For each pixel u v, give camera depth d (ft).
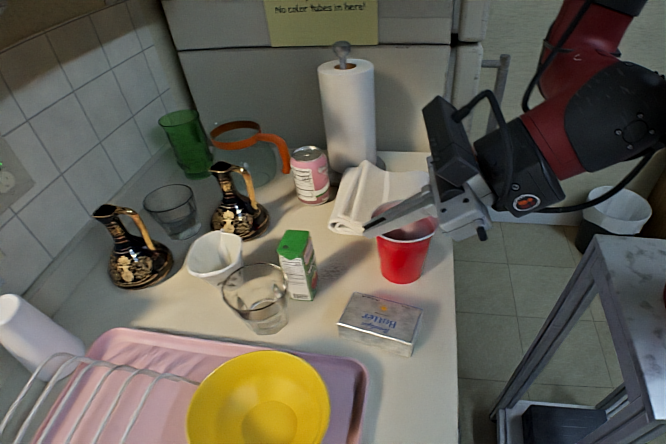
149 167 2.620
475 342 4.809
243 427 1.415
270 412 1.458
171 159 2.852
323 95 2.335
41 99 1.785
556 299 5.219
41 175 1.837
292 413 1.451
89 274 2.123
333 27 2.433
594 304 5.102
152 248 1.996
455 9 2.282
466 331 4.940
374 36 2.435
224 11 2.456
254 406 1.479
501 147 1.211
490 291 5.406
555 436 3.154
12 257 1.701
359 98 2.287
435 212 1.426
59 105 1.898
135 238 1.964
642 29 4.073
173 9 2.483
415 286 1.935
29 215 1.785
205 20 2.516
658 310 1.661
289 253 1.640
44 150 1.840
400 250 1.727
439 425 1.412
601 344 4.630
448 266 2.024
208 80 2.848
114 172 2.358
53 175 1.911
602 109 1.041
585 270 2.150
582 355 4.543
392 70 2.592
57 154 1.923
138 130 2.542
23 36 1.632
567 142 1.108
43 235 1.875
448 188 1.300
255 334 1.772
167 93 2.810
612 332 1.760
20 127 1.689
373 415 1.459
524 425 3.477
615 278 1.826
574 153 1.117
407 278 1.903
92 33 2.043
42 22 1.721
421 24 2.346
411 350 1.592
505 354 4.650
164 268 2.034
